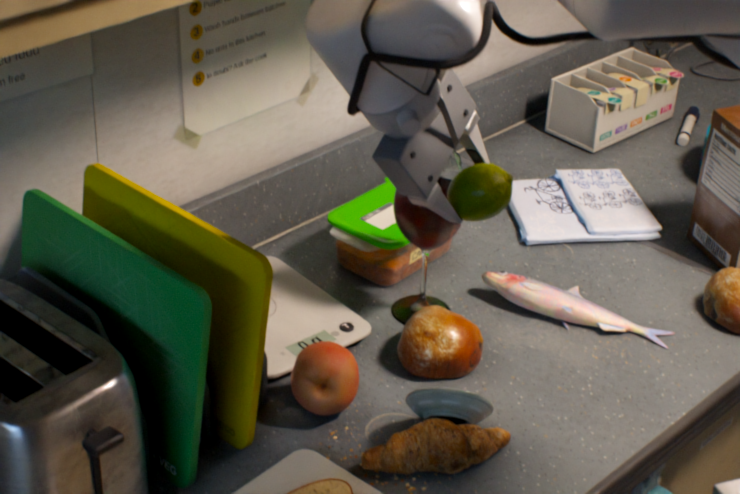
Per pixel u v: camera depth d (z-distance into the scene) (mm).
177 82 1548
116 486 1205
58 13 991
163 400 1288
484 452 1351
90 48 1431
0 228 1444
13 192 1437
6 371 1196
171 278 1229
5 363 1190
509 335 1575
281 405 1445
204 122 1606
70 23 1003
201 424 1379
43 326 1233
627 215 1807
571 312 1575
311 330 1541
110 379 1167
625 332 1587
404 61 1057
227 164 1669
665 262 1732
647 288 1675
